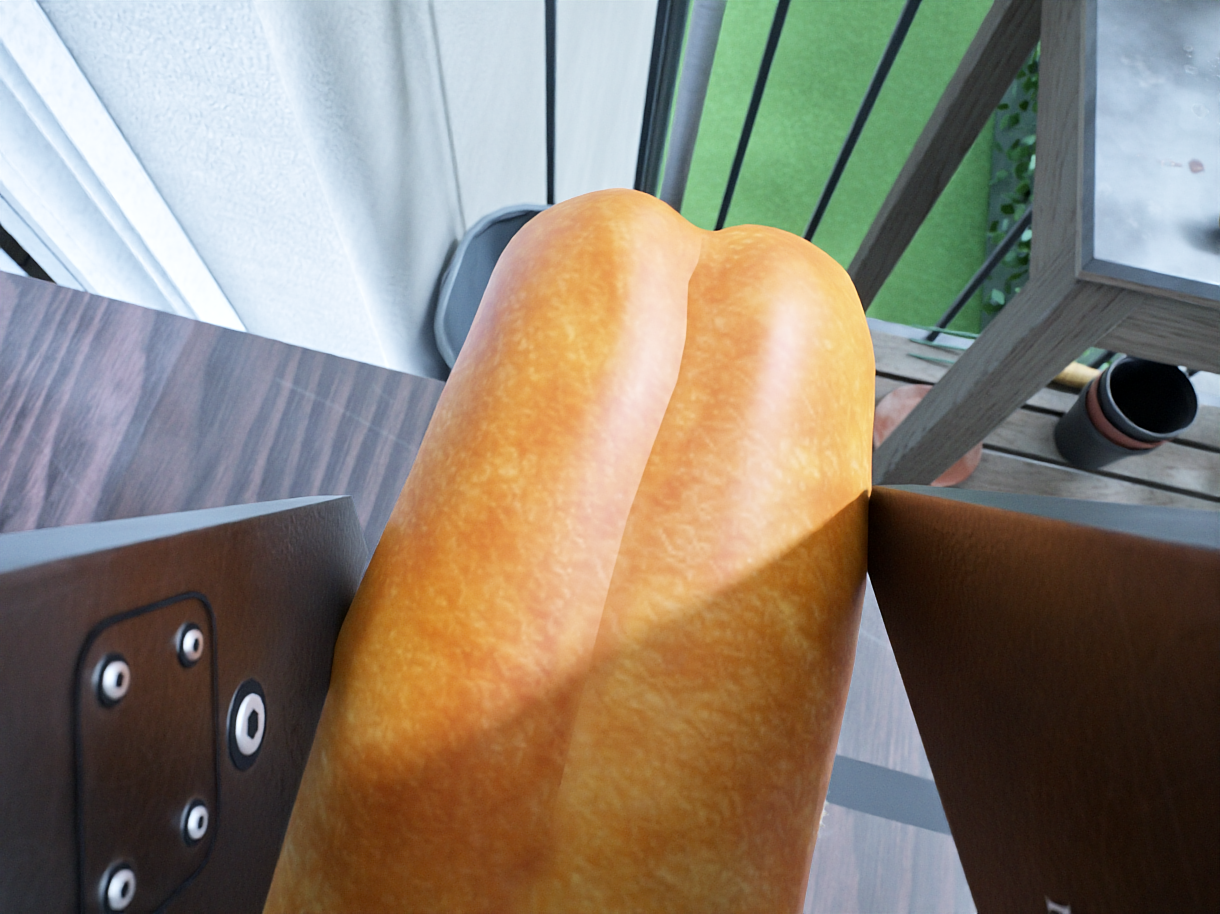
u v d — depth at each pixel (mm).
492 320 109
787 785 99
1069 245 488
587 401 99
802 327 104
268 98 636
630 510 100
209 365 496
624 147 3398
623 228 105
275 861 87
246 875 80
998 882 77
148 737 64
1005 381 570
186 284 854
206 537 74
